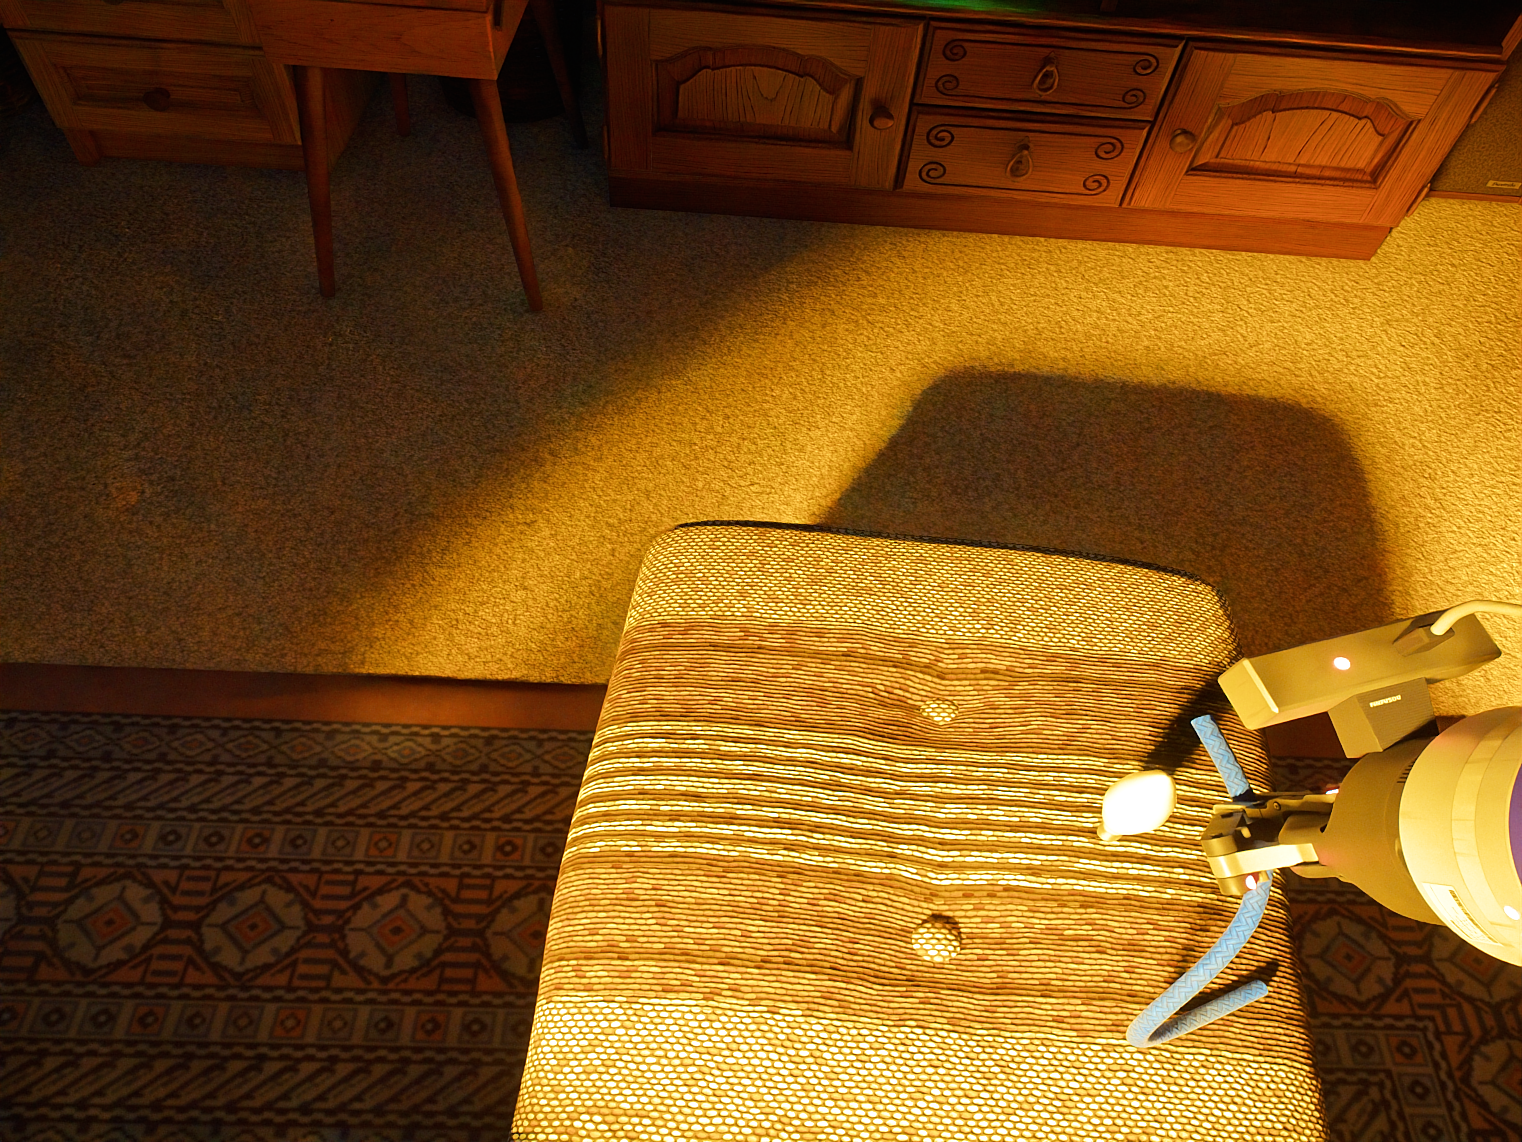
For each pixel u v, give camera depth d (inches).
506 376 59.69
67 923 40.29
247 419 56.56
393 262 64.99
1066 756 28.97
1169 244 70.72
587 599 50.98
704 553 32.80
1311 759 47.85
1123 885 26.92
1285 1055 25.16
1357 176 65.49
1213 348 64.90
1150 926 26.34
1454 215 75.17
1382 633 16.88
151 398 57.03
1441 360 65.55
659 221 69.09
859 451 57.91
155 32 60.47
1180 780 28.82
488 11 49.49
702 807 27.41
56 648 47.62
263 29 50.29
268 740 45.28
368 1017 38.96
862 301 65.52
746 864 26.53
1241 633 52.16
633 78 61.40
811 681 30.11
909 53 59.66
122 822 42.76
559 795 44.60
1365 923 43.43
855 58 60.01
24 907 40.55
